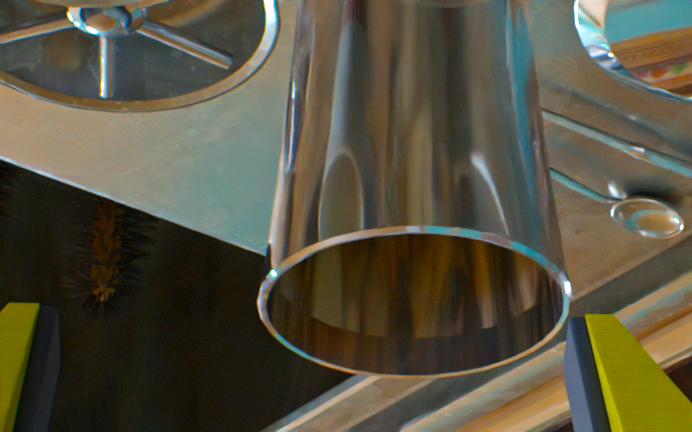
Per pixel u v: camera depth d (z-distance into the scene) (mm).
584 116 805
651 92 777
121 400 1204
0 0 760
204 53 753
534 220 565
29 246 1219
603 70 776
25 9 770
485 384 991
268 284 564
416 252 645
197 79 780
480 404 1010
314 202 558
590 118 807
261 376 1106
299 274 614
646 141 825
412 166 554
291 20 736
